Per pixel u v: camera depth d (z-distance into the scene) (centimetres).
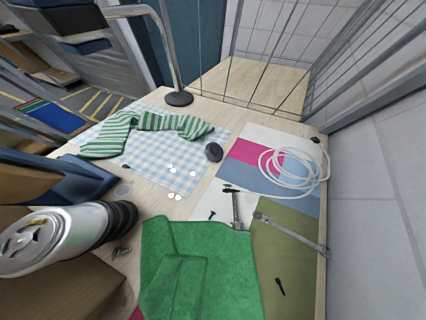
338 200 22.9
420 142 16.8
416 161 16.2
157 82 144.7
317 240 20.1
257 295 16.2
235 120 36.8
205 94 53.2
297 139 32.8
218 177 26.0
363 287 14.6
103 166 26.9
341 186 23.6
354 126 28.5
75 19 13.5
